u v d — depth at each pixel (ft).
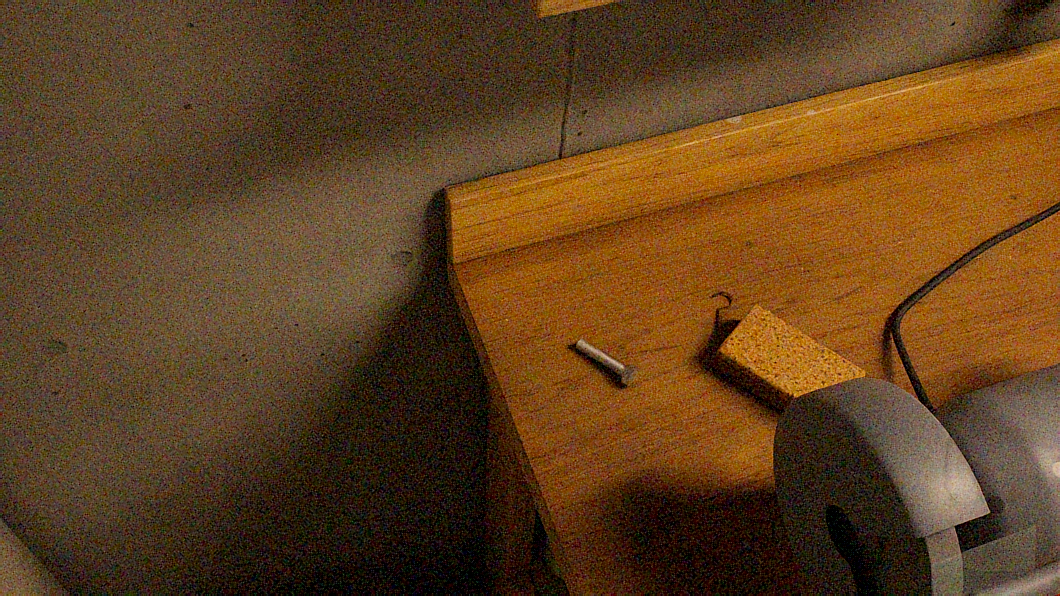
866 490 2.167
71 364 3.054
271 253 2.970
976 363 3.077
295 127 2.622
